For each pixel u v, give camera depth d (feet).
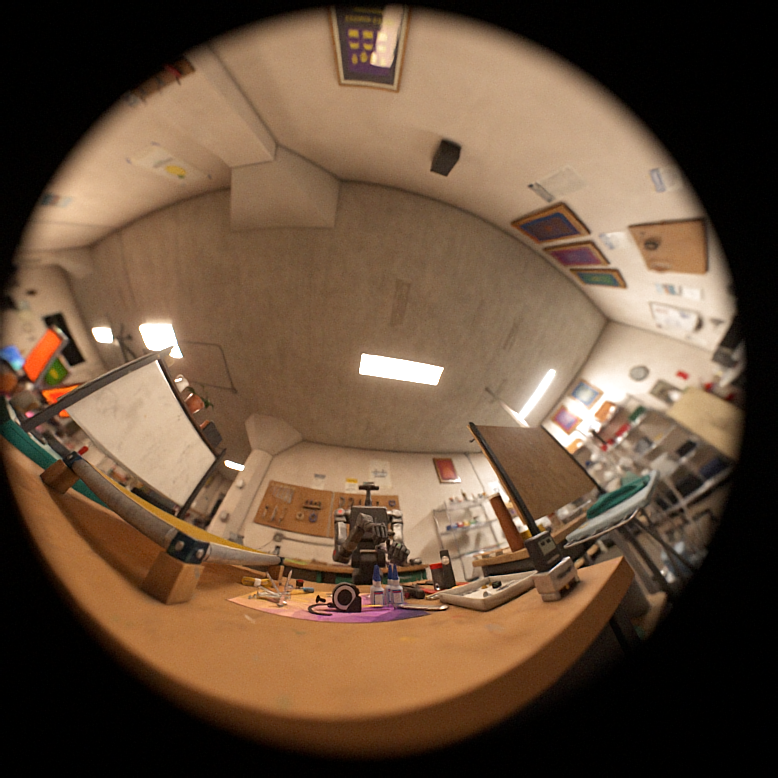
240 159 1.624
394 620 0.507
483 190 2.468
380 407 8.444
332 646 0.263
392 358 6.748
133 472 0.982
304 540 5.193
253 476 6.780
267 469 7.710
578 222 1.636
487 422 9.357
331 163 2.536
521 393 8.055
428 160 2.085
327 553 4.928
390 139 1.682
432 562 4.904
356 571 2.301
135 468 1.022
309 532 5.495
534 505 1.659
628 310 2.857
